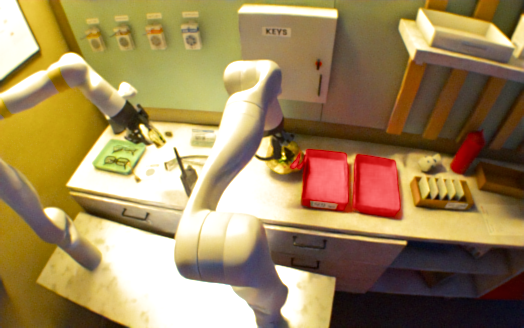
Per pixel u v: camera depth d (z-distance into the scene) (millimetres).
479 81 895
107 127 1458
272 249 1148
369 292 1677
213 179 379
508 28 727
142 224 1194
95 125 1357
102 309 920
